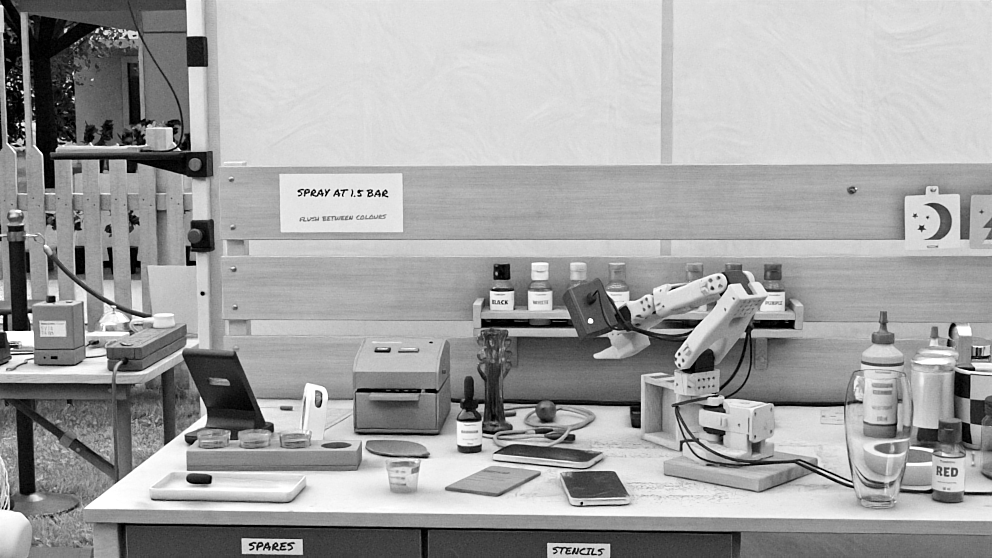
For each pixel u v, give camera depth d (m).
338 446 1.929
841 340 2.270
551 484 1.805
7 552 1.910
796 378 2.282
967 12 2.406
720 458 1.816
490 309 2.259
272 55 2.500
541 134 2.481
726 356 2.286
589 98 2.469
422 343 2.149
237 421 2.059
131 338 2.823
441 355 2.104
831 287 2.262
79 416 5.936
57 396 2.749
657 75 2.455
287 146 2.516
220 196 2.316
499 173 2.280
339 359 2.332
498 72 2.474
